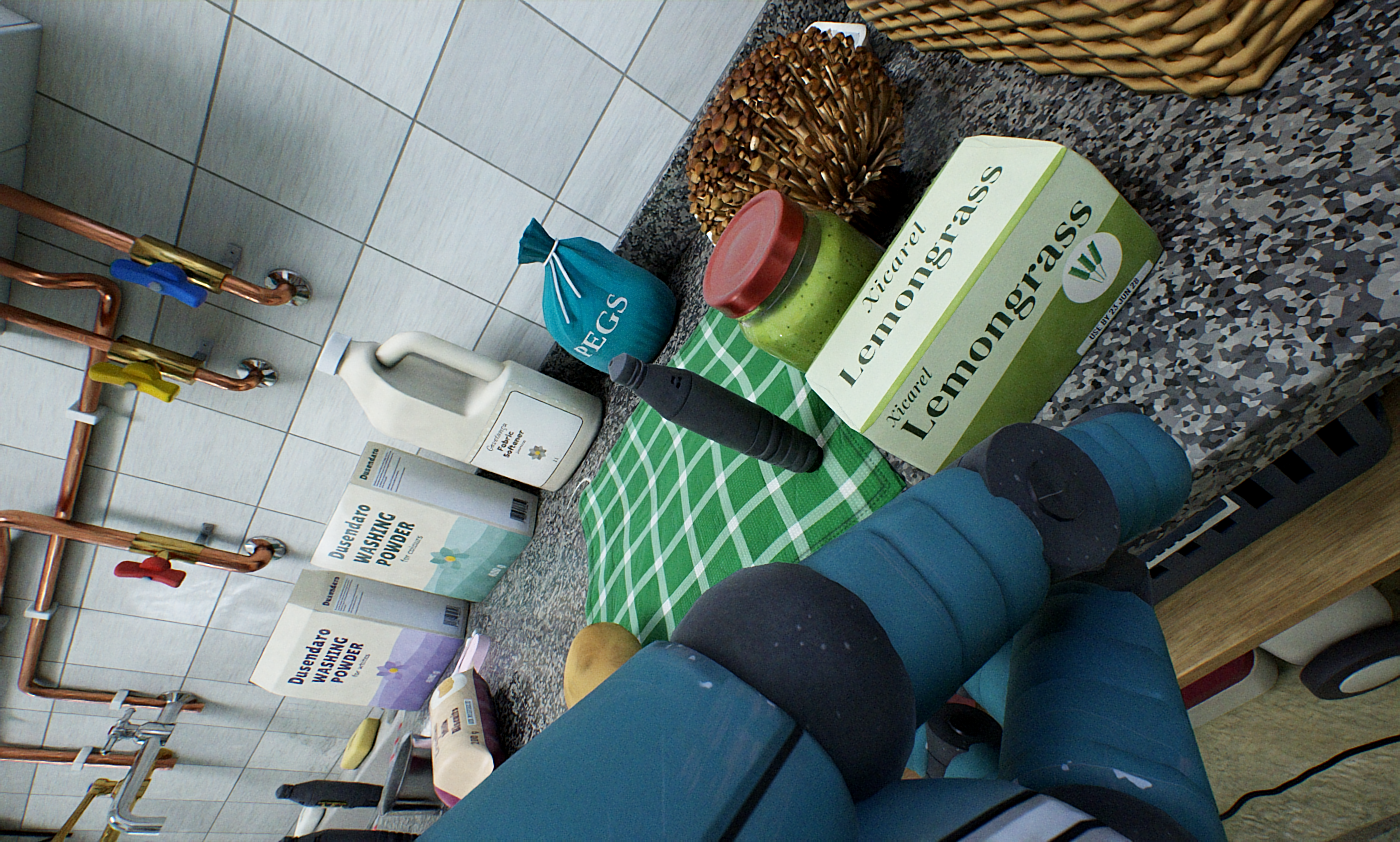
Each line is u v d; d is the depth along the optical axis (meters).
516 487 0.882
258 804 1.315
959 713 0.119
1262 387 0.196
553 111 0.614
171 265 0.580
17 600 0.868
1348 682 0.716
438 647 0.832
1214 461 0.203
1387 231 0.186
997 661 0.104
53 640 0.925
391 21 0.548
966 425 0.247
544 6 0.561
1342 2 0.223
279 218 0.629
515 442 0.680
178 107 0.559
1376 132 0.199
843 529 0.324
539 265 0.708
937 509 0.060
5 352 0.663
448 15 0.552
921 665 0.051
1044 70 0.326
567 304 0.599
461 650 0.832
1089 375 0.245
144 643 0.964
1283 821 0.778
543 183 0.654
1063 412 0.248
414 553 0.750
